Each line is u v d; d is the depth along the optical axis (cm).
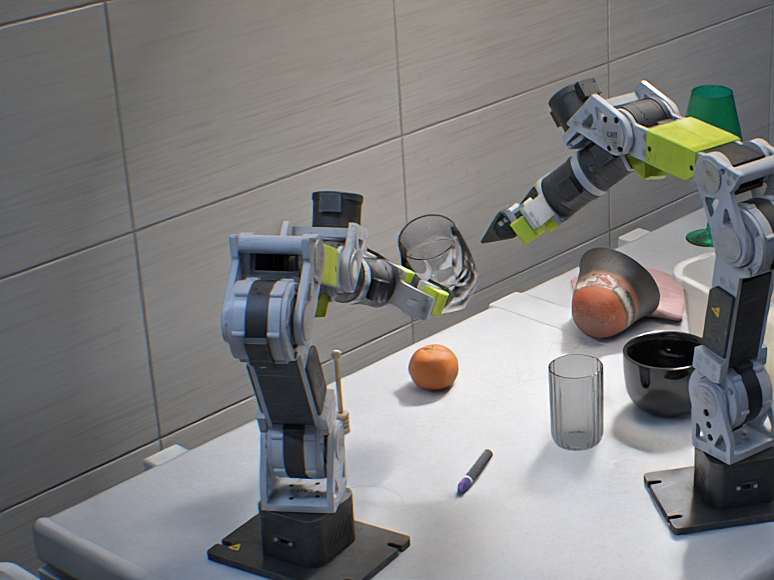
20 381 211.3
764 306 196.8
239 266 177.0
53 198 208.2
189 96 219.7
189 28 217.0
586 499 206.2
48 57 202.6
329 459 188.7
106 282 217.3
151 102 215.5
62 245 210.9
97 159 211.6
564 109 205.7
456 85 256.8
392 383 232.5
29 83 201.6
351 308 252.0
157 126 217.1
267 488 189.8
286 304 172.2
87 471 222.9
